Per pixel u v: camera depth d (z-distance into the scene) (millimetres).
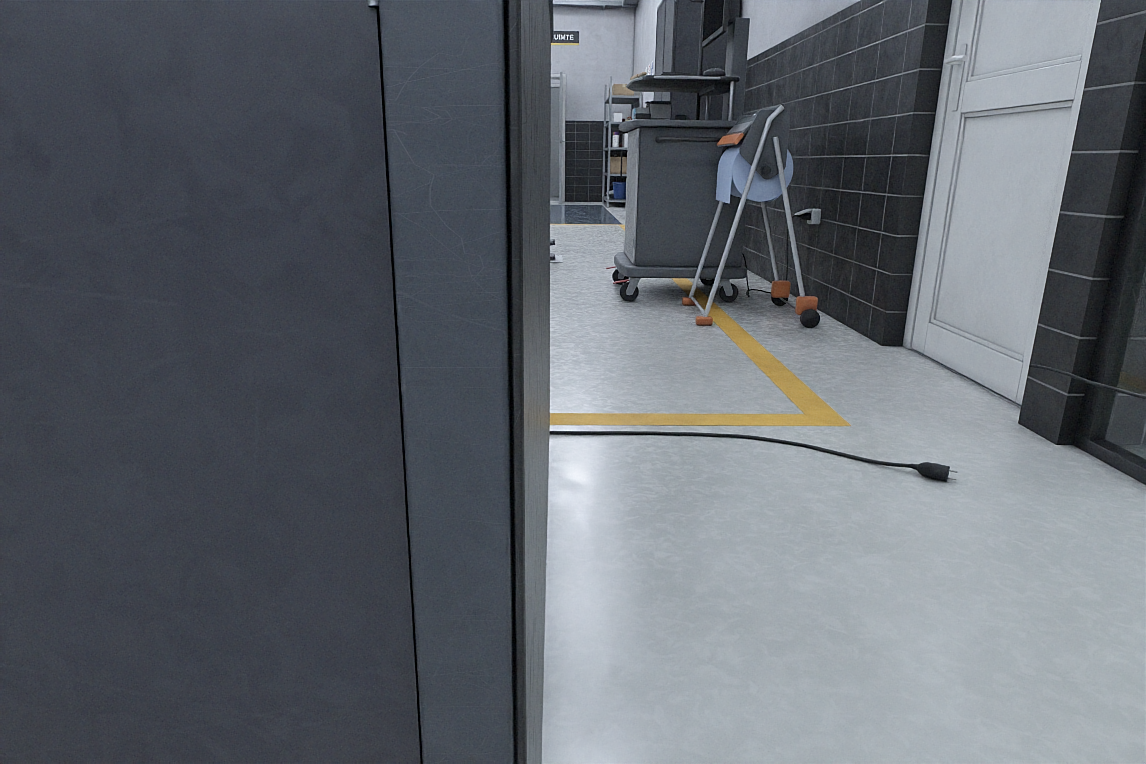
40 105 280
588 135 13050
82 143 285
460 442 311
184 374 312
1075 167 1877
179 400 315
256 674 355
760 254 4761
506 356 302
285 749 368
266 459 324
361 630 350
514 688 360
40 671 352
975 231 2511
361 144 287
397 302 294
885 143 2961
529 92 356
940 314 2736
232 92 281
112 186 289
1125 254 1766
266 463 324
